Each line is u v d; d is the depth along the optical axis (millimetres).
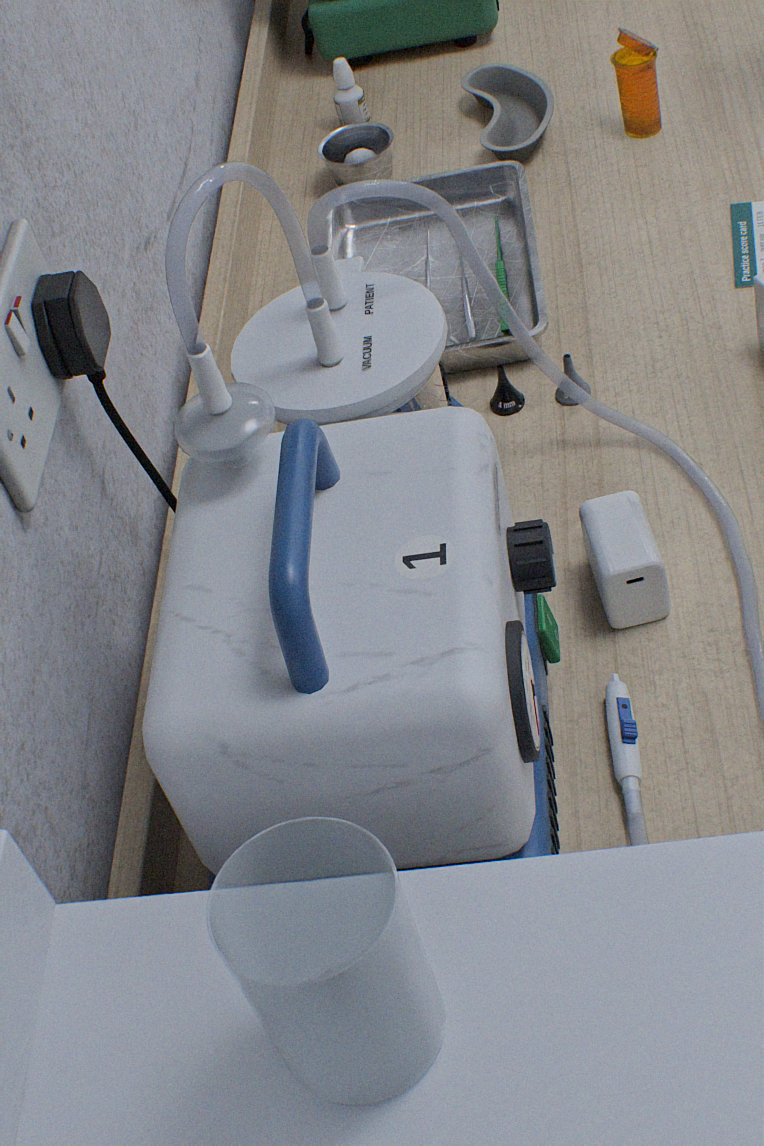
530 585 793
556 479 1033
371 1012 636
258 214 1318
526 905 656
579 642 933
